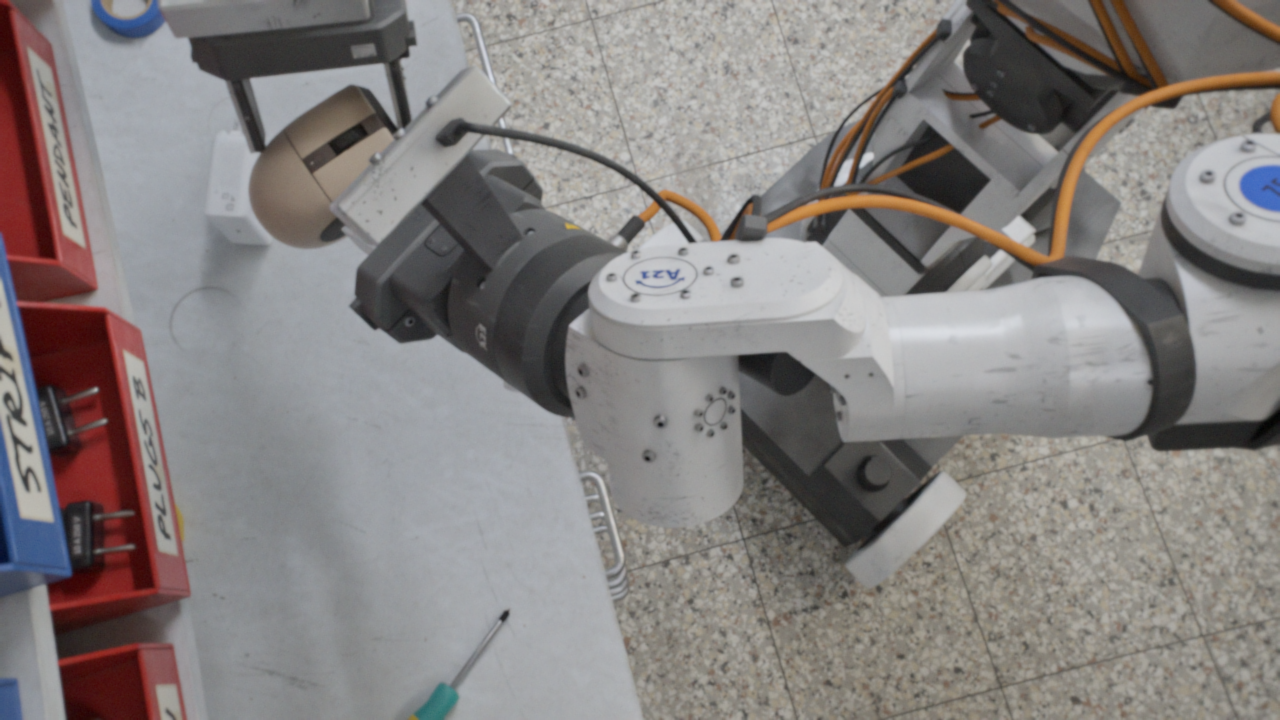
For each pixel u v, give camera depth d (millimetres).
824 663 1911
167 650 711
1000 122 1206
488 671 1038
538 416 1086
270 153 786
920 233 1311
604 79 2130
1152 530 1955
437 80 1158
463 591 1053
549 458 1078
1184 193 551
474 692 1035
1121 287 554
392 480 1075
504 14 2158
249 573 1058
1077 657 1913
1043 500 1965
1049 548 1949
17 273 719
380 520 1067
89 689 715
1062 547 1949
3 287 577
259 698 1035
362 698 1035
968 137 1169
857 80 2127
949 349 550
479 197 594
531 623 1047
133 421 709
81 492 739
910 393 552
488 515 1067
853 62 2134
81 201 780
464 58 1163
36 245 773
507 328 604
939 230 1315
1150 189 2079
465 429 1084
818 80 2128
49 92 777
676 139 2105
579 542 1062
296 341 1103
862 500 1753
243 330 1105
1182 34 764
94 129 1148
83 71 1160
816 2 2159
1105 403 548
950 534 1954
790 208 592
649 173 2092
